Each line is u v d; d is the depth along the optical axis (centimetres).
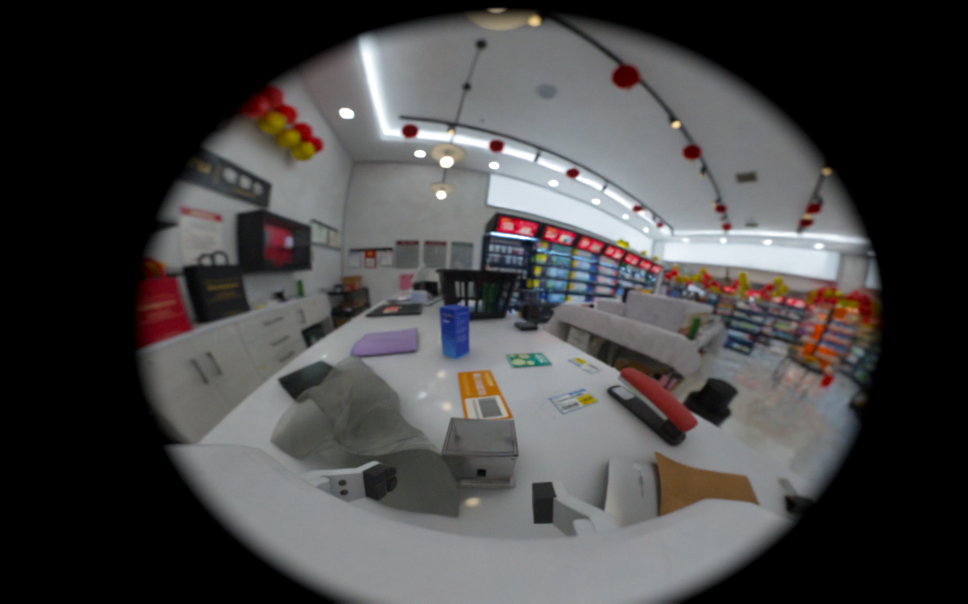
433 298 115.3
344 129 77.8
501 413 20.8
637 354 231.0
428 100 75.4
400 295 128.1
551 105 88.2
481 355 37.6
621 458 12.0
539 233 290.0
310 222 115.9
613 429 17.5
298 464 7.1
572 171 209.4
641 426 17.3
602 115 89.6
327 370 21.5
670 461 10.0
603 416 20.1
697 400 90.2
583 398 24.2
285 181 60.9
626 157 158.2
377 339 36.9
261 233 51.6
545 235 293.7
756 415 71.0
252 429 7.3
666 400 16.1
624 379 23.4
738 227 212.3
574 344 219.7
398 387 23.4
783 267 164.8
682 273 661.9
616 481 9.2
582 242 326.4
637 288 158.2
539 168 221.4
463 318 33.8
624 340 146.7
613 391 24.8
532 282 325.3
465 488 10.1
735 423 72.7
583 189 276.5
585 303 242.6
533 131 139.1
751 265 244.6
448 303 60.3
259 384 50.3
